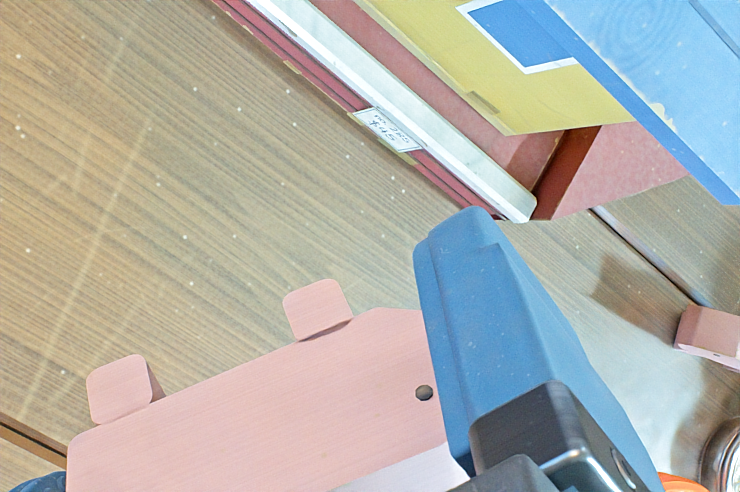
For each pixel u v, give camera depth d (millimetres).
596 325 408
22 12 289
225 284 324
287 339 337
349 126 345
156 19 309
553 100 293
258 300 331
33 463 296
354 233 348
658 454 429
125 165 306
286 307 159
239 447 140
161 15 310
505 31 269
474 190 343
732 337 392
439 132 319
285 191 334
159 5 309
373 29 309
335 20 302
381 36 311
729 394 451
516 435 88
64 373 299
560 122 303
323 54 298
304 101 336
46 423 297
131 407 149
